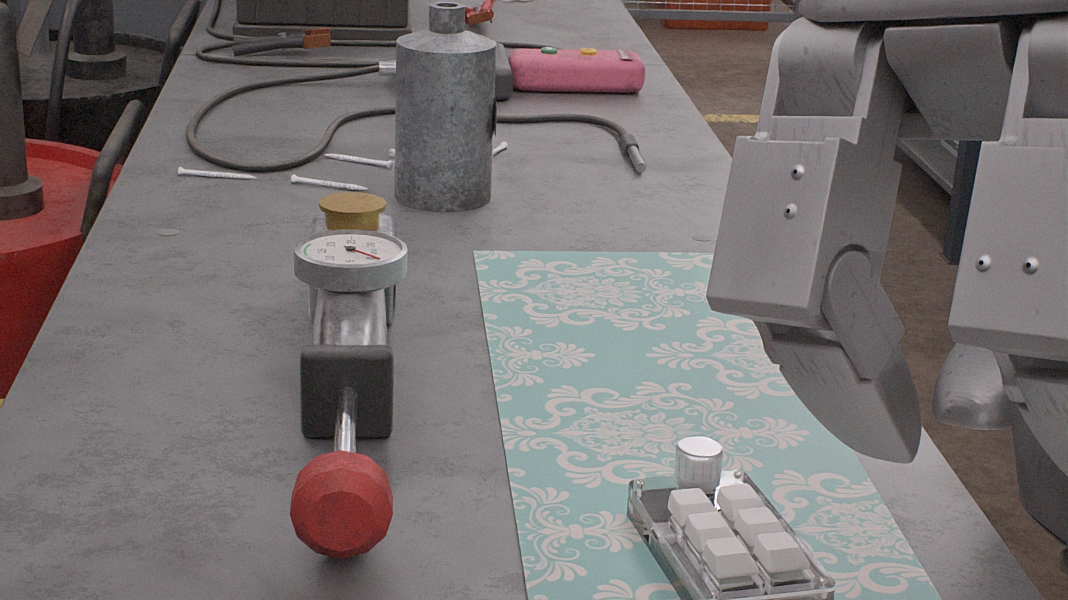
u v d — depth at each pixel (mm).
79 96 1756
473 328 908
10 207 1408
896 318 325
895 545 697
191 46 1527
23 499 704
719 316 938
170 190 1117
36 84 1851
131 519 692
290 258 1001
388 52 1540
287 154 1210
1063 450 299
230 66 1460
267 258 999
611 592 651
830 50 317
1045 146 281
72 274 959
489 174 1113
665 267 1011
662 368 864
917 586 666
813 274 306
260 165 1162
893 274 3608
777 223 314
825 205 306
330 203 908
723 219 324
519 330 905
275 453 755
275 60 1466
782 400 832
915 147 4008
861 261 315
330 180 1154
